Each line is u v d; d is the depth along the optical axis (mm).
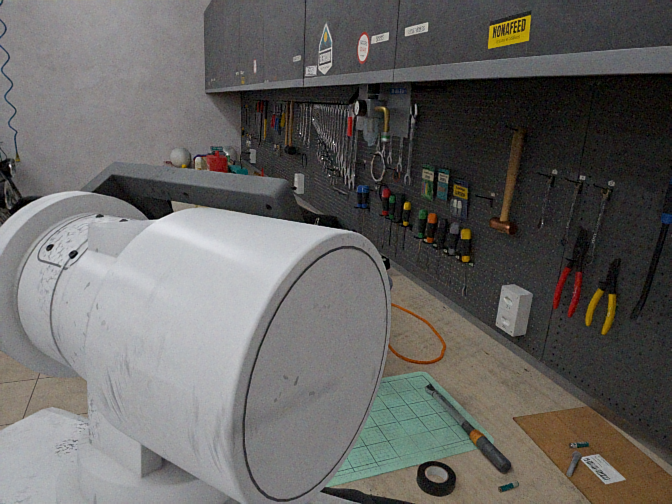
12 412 2322
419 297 1734
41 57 4364
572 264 1117
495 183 1379
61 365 154
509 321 1296
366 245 115
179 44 4754
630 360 1002
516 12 744
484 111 1401
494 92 1353
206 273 95
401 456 933
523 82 1243
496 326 1418
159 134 4947
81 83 4550
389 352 1337
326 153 2674
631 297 992
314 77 1678
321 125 2696
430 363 1282
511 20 756
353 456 927
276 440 96
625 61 575
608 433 1018
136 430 102
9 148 4495
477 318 1503
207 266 96
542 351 1247
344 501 183
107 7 4432
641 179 952
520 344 1325
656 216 928
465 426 999
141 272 102
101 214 147
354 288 113
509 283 1352
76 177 4788
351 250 109
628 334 1004
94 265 120
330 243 100
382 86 1376
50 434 205
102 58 4549
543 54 700
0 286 133
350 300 113
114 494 122
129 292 100
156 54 4707
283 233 101
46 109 4510
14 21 4200
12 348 139
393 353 1328
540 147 1206
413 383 1186
